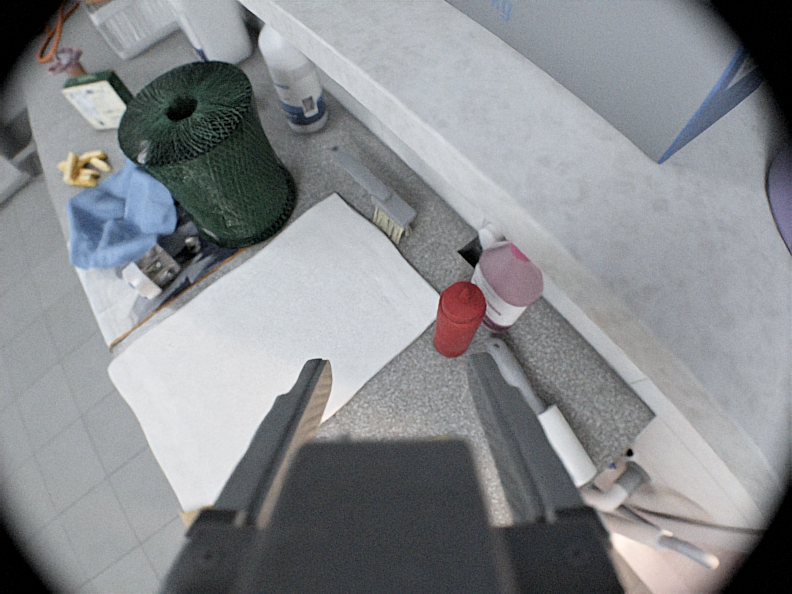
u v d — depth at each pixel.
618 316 0.127
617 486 0.674
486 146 0.148
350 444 0.064
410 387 0.571
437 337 0.529
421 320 0.599
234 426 0.564
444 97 0.158
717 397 0.109
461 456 0.060
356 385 0.570
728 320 0.117
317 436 0.556
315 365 0.171
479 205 0.158
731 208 0.132
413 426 0.551
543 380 0.560
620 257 0.128
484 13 0.166
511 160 0.145
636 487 0.665
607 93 0.139
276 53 0.584
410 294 0.617
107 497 1.381
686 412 0.124
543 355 0.573
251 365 0.595
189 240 0.663
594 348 0.572
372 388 0.574
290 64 0.606
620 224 0.132
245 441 0.556
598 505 0.684
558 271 0.141
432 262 0.639
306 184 0.713
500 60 0.165
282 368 0.590
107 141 0.803
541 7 0.139
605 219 0.133
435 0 0.184
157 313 0.643
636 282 0.124
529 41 0.155
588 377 0.556
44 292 1.729
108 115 0.775
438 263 0.638
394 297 0.617
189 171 0.482
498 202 0.145
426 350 0.588
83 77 0.702
